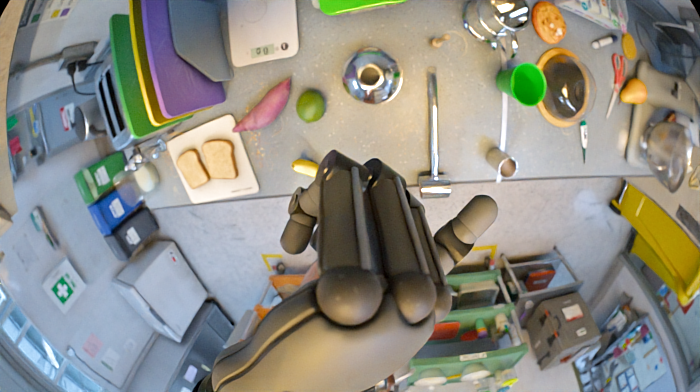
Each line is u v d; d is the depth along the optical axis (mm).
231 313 2940
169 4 239
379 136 513
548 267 1560
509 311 1303
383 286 51
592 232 1474
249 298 2593
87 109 342
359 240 51
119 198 1674
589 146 411
